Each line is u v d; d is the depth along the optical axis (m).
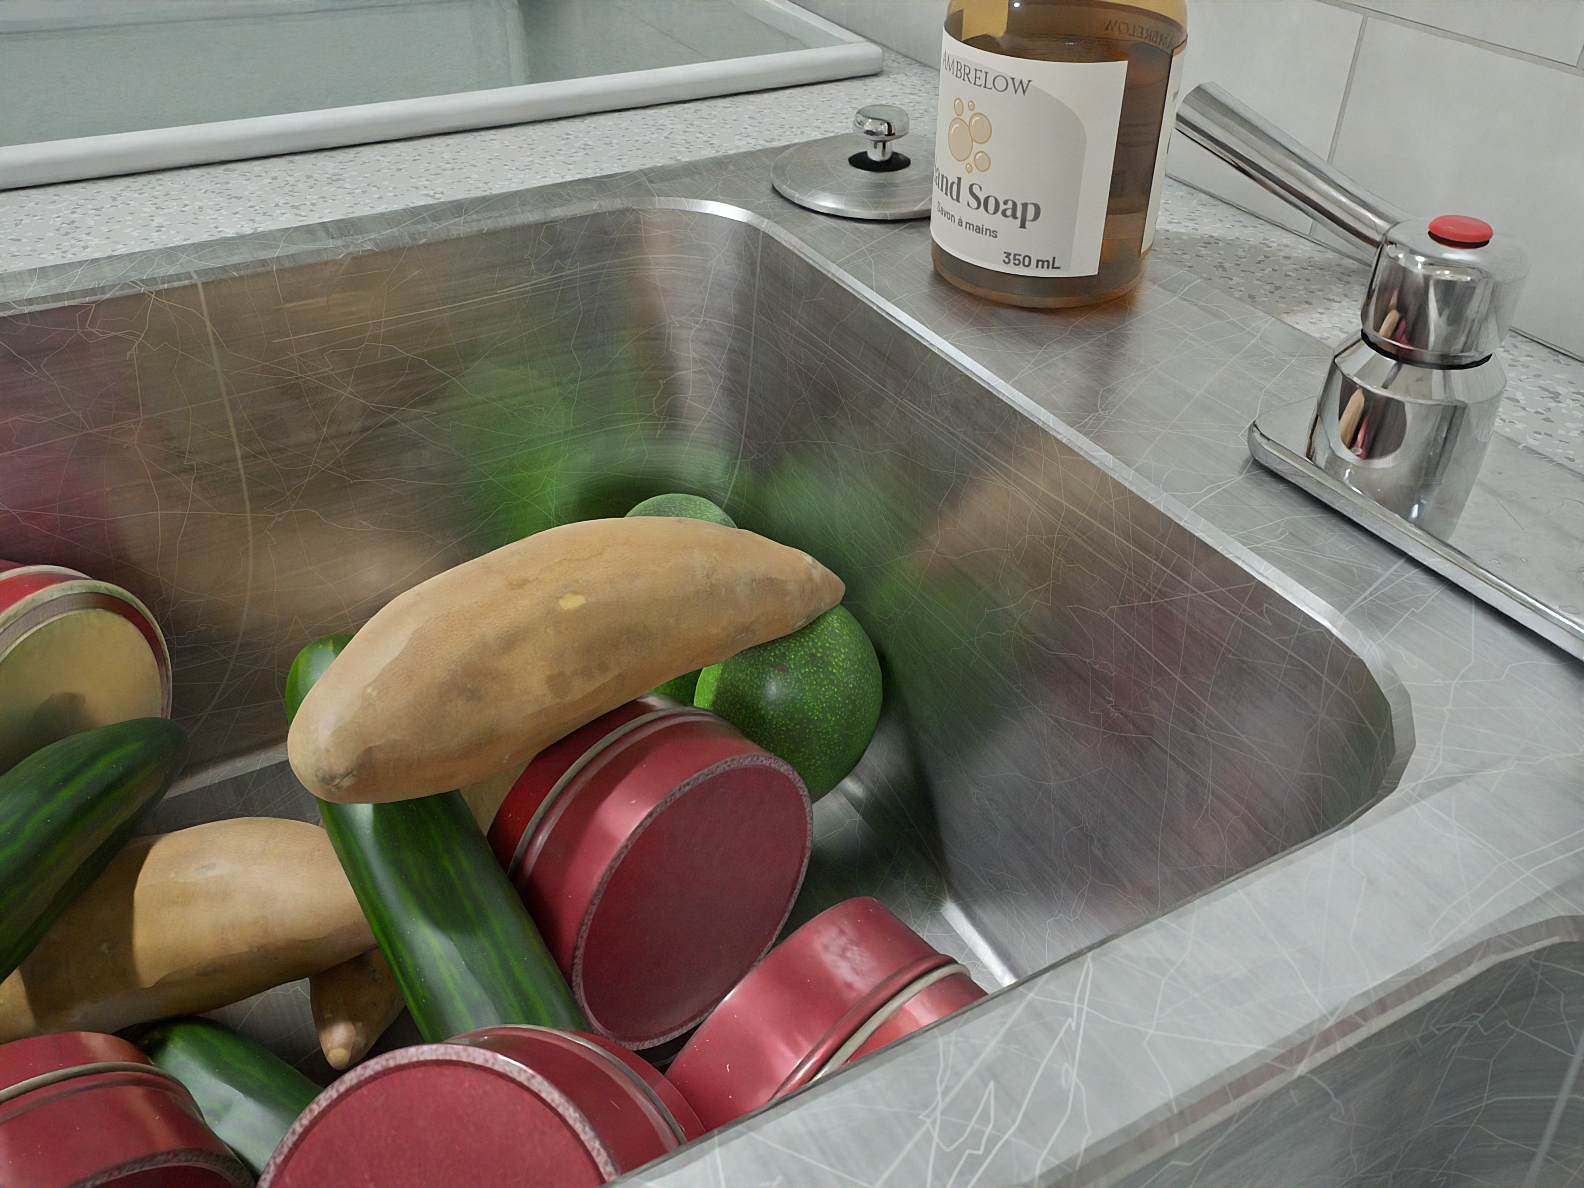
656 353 0.547
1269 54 0.491
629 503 0.579
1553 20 0.402
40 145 0.518
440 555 0.547
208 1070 0.393
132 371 0.459
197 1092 0.389
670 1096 0.324
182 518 0.490
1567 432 0.388
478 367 0.518
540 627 0.382
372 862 0.380
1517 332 0.438
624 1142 0.292
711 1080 0.330
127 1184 0.316
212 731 0.534
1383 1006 0.230
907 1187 0.201
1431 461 0.337
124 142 0.525
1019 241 0.428
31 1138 0.310
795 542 0.537
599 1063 0.315
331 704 0.351
